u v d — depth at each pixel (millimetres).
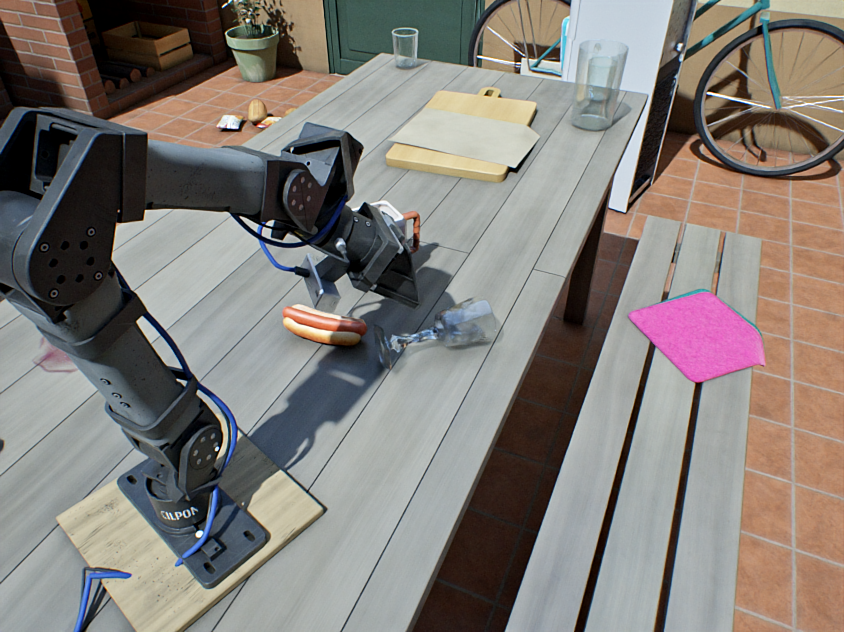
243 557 654
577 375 1940
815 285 2302
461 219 1206
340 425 817
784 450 1727
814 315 2171
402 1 3502
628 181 2579
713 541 1024
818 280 2325
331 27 3752
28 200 436
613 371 1320
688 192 2822
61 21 3006
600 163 1390
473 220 1204
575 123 1553
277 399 851
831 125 3009
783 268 2382
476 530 1534
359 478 755
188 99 3598
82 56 3152
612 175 1356
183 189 519
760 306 2206
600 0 2282
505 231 1175
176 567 655
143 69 3684
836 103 2949
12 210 422
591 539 1025
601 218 1865
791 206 2735
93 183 427
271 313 988
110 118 3387
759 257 1645
